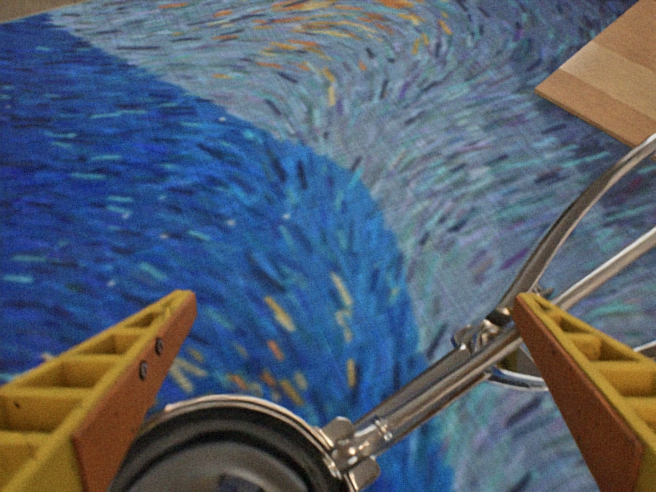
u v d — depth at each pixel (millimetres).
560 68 400
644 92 385
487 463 247
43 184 342
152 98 387
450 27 435
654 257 310
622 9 451
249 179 344
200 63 409
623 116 371
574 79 393
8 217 327
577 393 96
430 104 383
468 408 261
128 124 372
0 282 302
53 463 74
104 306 293
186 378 270
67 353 103
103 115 378
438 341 281
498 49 419
